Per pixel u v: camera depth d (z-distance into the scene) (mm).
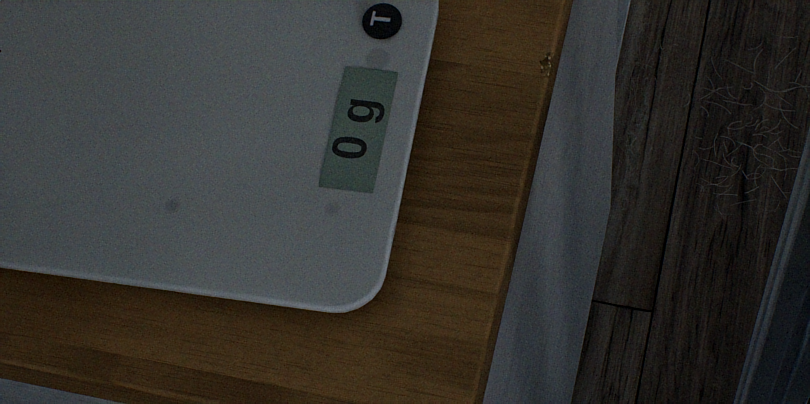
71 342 684
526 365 951
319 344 672
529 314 918
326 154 690
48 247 684
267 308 682
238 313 682
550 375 1136
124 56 722
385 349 669
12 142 708
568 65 894
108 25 730
